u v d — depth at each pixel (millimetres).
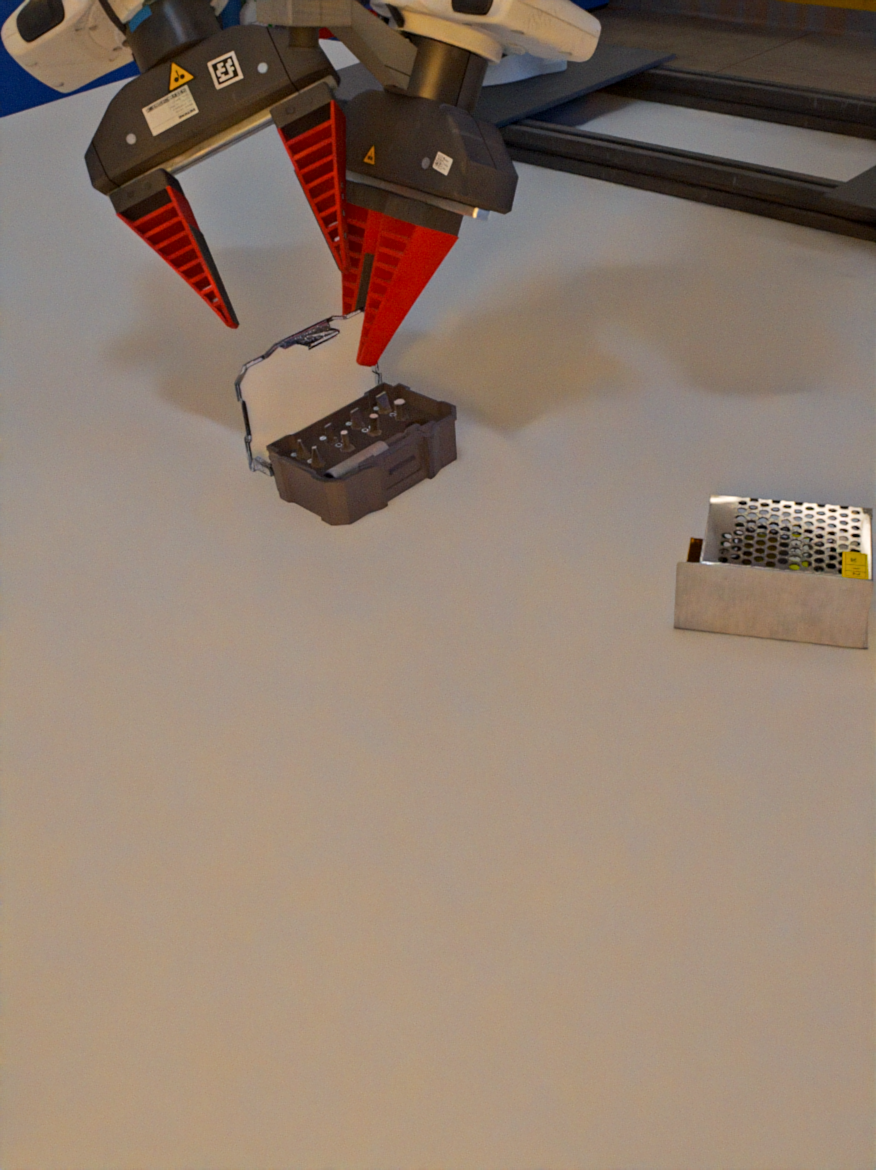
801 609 503
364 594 570
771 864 422
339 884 432
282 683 524
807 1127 344
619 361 739
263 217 1005
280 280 890
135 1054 383
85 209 1068
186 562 604
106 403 754
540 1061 369
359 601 566
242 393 623
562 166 1029
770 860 423
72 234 1017
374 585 575
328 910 423
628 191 981
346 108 655
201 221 1012
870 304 775
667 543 582
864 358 716
